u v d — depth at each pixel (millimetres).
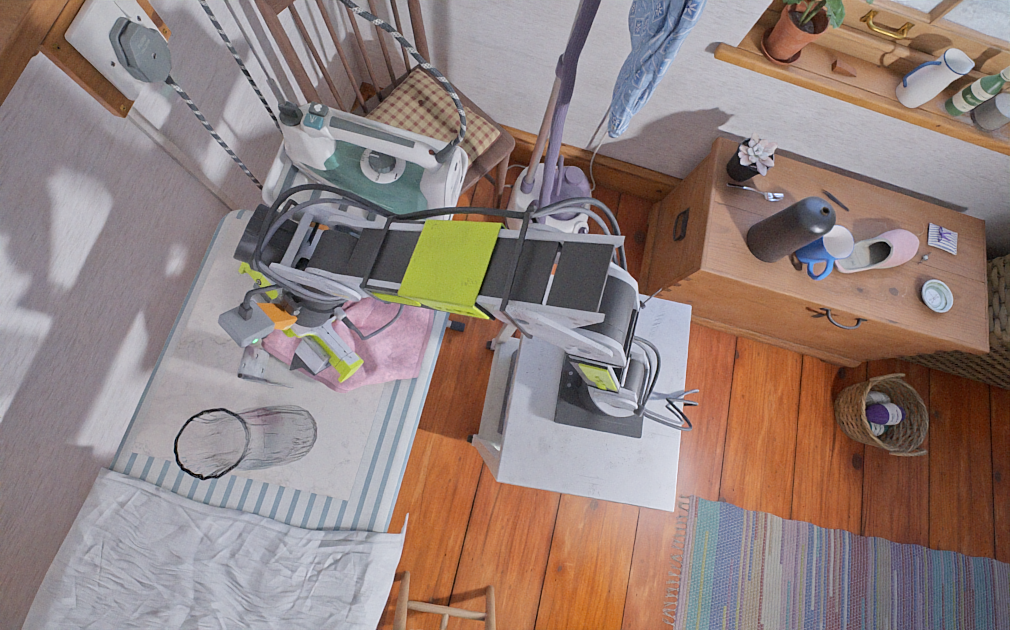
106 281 720
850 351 1557
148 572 561
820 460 1639
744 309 1415
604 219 1731
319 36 1172
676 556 1486
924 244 1302
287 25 1020
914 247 1227
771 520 1560
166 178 787
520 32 1188
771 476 1598
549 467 680
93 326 718
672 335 757
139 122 686
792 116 1241
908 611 1556
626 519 1493
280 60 1029
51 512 734
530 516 1451
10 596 700
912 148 1249
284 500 602
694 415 1607
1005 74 1015
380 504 618
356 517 610
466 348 1543
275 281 406
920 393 1762
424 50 1184
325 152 650
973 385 1805
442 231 353
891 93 1117
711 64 1144
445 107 1166
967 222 1343
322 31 1180
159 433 597
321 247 401
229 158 942
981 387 1808
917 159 1282
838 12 956
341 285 396
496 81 1380
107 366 768
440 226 356
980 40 1043
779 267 1214
